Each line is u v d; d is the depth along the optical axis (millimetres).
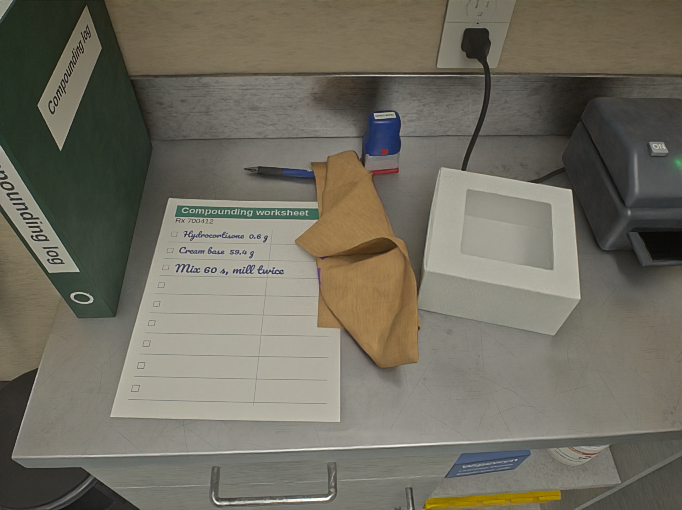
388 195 662
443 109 698
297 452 466
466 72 661
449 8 589
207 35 606
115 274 549
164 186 663
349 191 609
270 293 565
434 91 675
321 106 685
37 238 434
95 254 499
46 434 466
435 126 721
